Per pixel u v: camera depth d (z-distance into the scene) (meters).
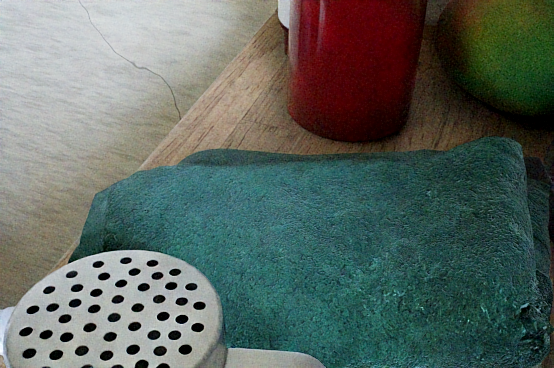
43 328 0.243
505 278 0.299
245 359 0.254
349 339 0.301
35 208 0.961
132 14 0.743
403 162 0.357
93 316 0.246
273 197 0.344
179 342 0.238
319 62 0.469
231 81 0.558
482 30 0.492
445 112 0.533
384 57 0.461
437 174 0.349
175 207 0.347
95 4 0.752
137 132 0.829
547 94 0.472
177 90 0.777
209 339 0.240
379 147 0.497
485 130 0.516
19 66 0.833
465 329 0.293
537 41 0.472
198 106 0.529
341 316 0.304
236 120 0.517
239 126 0.511
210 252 0.329
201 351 0.236
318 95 0.482
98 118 0.837
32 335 0.240
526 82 0.473
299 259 0.317
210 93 0.544
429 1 0.634
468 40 0.499
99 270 0.264
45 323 0.244
